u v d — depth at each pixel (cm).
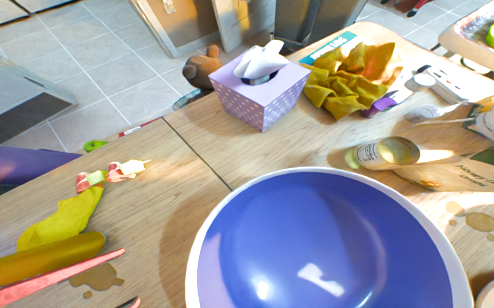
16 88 96.6
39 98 107.2
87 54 146.3
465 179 22.1
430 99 37.0
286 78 24.0
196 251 17.8
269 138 33.8
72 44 151.4
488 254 25.9
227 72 24.6
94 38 154.1
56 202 29.6
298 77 24.1
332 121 35.2
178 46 136.8
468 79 39.0
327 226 26.9
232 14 118.9
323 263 25.0
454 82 35.5
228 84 23.7
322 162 31.8
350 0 84.4
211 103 37.3
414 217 19.3
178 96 127.8
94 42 152.0
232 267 22.7
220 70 24.7
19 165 35.5
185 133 34.5
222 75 24.4
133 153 32.9
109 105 125.4
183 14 118.5
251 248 25.3
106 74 137.2
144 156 32.7
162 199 29.6
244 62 20.6
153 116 69.0
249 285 22.4
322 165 31.6
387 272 21.8
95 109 124.1
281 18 109.0
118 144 33.7
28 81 97.9
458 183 23.5
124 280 25.2
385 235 23.1
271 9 142.7
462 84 38.5
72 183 30.8
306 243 26.1
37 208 29.2
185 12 118.1
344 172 20.3
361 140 33.4
